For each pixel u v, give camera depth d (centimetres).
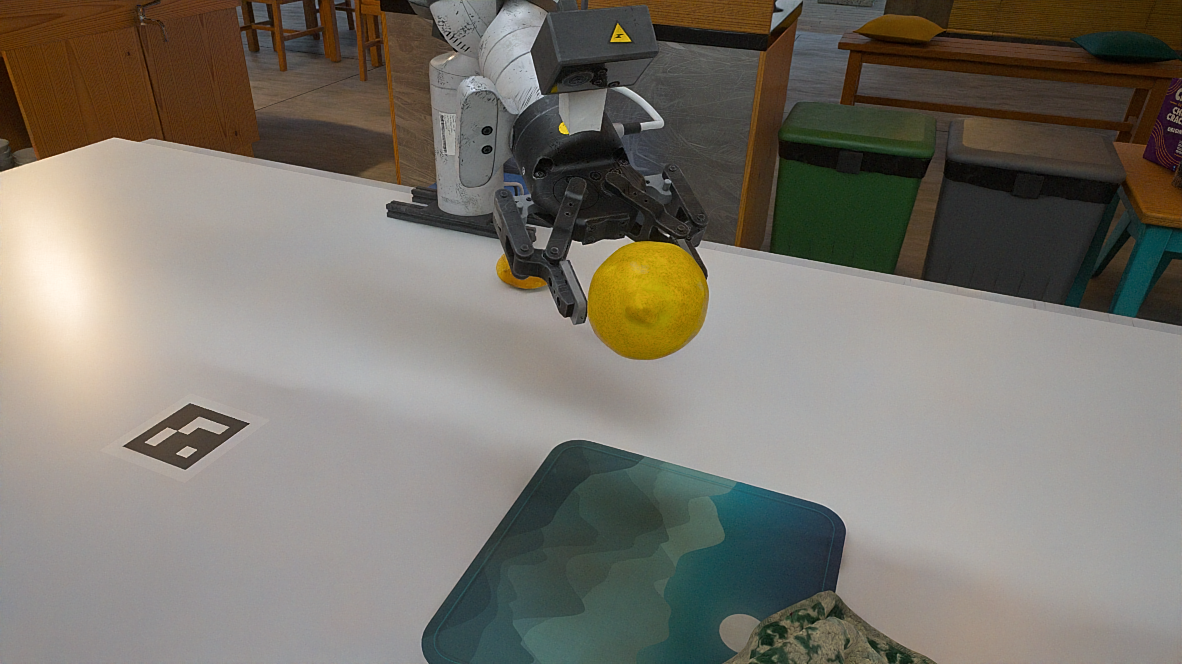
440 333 91.6
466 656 54.9
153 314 93.3
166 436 74.5
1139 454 76.6
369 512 66.8
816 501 69.5
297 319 93.3
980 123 233.9
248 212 119.5
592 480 70.5
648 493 69.3
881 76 546.7
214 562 61.8
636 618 58.0
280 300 97.0
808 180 230.1
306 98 458.1
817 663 48.8
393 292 99.6
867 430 78.4
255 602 58.7
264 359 85.9
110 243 109.0
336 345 88.7
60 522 65.0
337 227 115.9
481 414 78.7
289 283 100.8
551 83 51.0
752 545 64.5
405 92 245.0
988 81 541.2
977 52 395.4
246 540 63.8
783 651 48.8
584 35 49.1
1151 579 63.3
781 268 108.8
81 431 74.8
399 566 61.9
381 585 60.3
